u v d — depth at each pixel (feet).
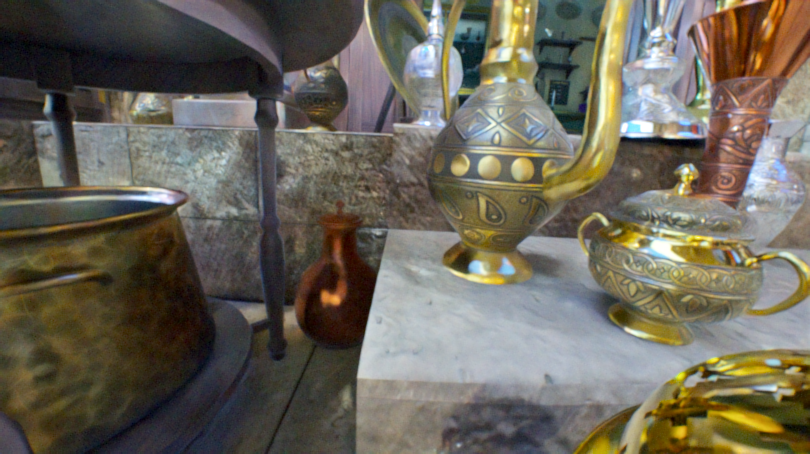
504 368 0.548
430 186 0.947
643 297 0.581
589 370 0.549
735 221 0.527
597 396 0.525
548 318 0.716
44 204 1.374
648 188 1.406
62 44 1.479
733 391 0.213
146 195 1.551
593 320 0.712
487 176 0.770
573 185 0.692
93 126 2.368
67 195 1.435
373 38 1.940
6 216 1.275
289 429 1.450
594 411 0.526
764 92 0.727
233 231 2.531
